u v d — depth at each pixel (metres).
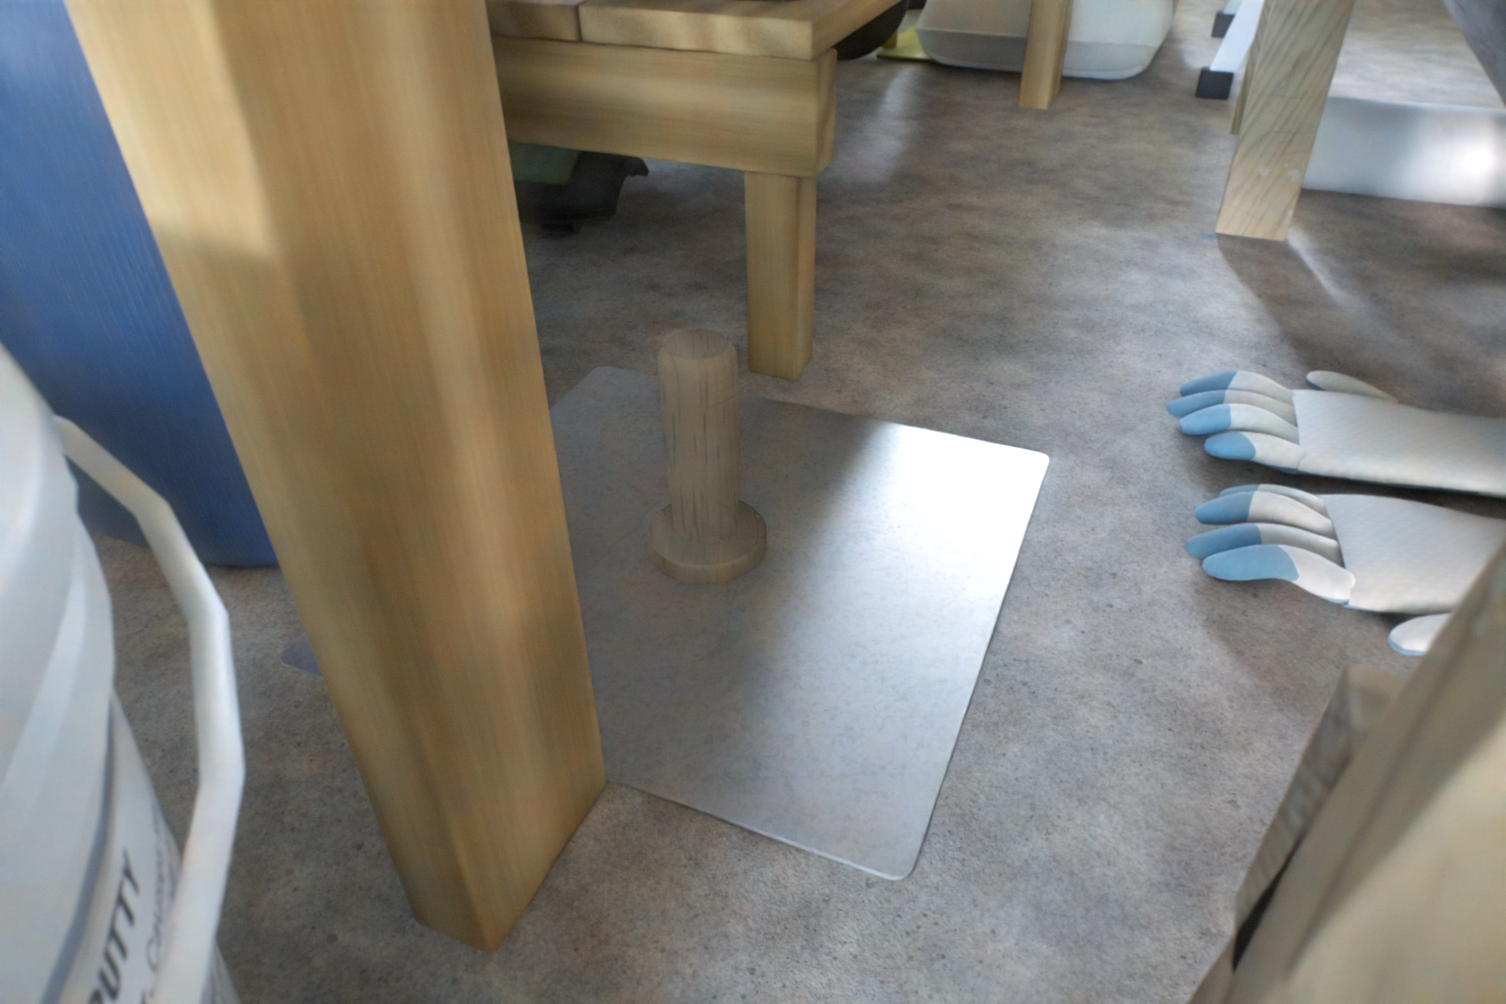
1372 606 0.513
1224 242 0.920
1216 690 0.486
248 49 0.199
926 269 0.885
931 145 1.161
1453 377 0.719
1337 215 0.967
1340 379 0.681
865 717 0.473
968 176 1.074
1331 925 0.124
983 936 0.388
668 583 0.553
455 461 0.292
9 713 0.111
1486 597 0.100
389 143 0.240
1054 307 0.820
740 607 0.536
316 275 0.228
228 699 0.161
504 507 0.321
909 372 0.739
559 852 0.417
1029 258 0.900
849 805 0.434
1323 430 0.624
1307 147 0.874
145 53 0.199
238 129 0.202
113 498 0.530
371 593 0.276
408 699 0.300
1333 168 0.976
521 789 0.374
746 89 0.623
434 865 0.358
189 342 0.465
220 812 0.145
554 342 0.788
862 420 0.683
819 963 0.380
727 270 0.891
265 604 0.549
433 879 0.365
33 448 0.140
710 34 0.612
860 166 1.107
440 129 0.255
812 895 0.403
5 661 0.113
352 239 0.236
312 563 0.279
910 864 0.411
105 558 0.583
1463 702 0.099
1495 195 0.942
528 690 0.362
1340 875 0.124
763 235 0.675
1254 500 0.562
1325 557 0.539
